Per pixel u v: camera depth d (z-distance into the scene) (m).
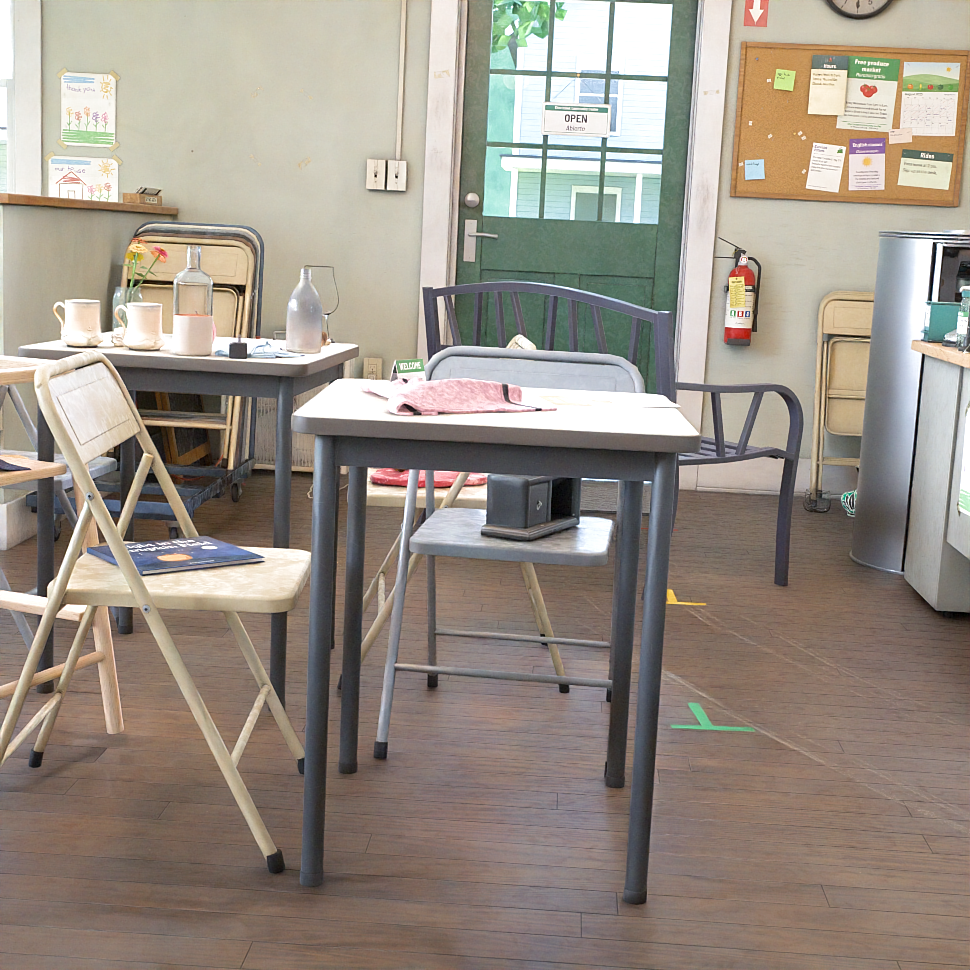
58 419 2.280
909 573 4.655
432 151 6.170
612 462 2.248
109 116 6.233
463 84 6.205
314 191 6.240
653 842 2.593
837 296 6.130
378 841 2.540
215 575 2.501
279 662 3.171
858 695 3.517
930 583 4.389
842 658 3.831
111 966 2.075
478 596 4.294
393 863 2.454
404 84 6.153
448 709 3.261
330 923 2.233
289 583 2.470
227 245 5.446
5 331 4.498
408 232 6.246
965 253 4.665
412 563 3.324
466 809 2.700
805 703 3.434
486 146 6.283
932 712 3.415
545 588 4.433
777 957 2.197
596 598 4.341
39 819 2.564
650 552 2.266
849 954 2.218
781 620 4.192
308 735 2.320
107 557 2.561
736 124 6.091
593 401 2.599
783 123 6.087
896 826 2.723
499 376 3.156
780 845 2.609
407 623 3.960
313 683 2.303
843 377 6.115
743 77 6.061
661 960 2.169
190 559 2.565
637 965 2.151
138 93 6.216
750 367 6.258
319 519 2.262
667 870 2.481
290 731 2.823
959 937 2.293
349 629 2.804
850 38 6.033
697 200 6.144
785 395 4.508
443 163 6.175
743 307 6.091
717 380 6.273
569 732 3.149
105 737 2.982
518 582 4.493
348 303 6.305
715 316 6.233
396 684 3.422
